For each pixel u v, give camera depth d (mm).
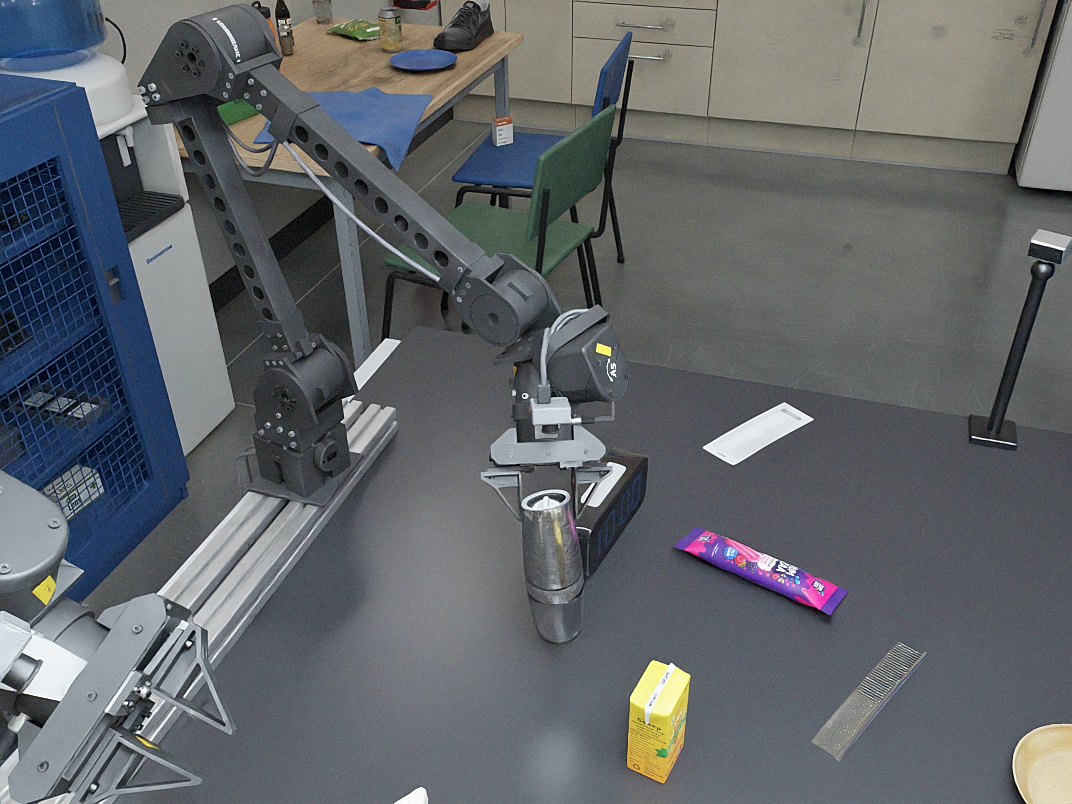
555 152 2258
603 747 1021
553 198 2362
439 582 1217
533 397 1003
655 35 4210
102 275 2055
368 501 1345
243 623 1151
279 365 1187
